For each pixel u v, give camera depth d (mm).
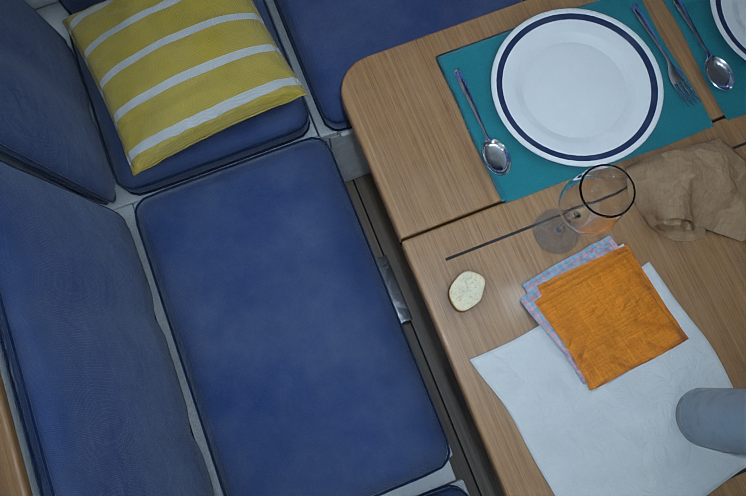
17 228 863
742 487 852
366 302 1173
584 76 975
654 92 956
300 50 1303
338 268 1184
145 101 1146
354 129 967
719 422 757
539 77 974
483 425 867
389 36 1286
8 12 1076
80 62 1298
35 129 1007
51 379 802
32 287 848
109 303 1035
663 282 911
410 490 1169
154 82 1144
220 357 1143
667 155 918
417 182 943
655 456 859
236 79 1160
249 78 1164
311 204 1212
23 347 795
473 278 897
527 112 958
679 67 987
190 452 1106
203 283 1174
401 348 1167
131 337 1045
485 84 979
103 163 1236
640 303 891
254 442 1116
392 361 1151
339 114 1269
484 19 1005
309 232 1196
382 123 964
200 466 1121
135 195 1288
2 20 1041
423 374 1607
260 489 1100
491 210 933
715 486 851
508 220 930
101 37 1177
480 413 870
